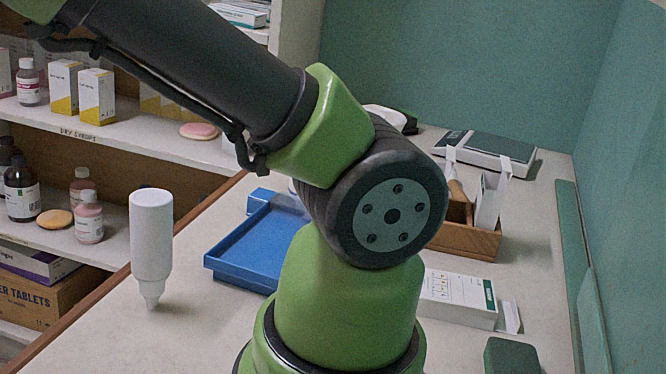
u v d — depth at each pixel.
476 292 0.735
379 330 0.357
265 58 0.295
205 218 0.866
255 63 0.290
